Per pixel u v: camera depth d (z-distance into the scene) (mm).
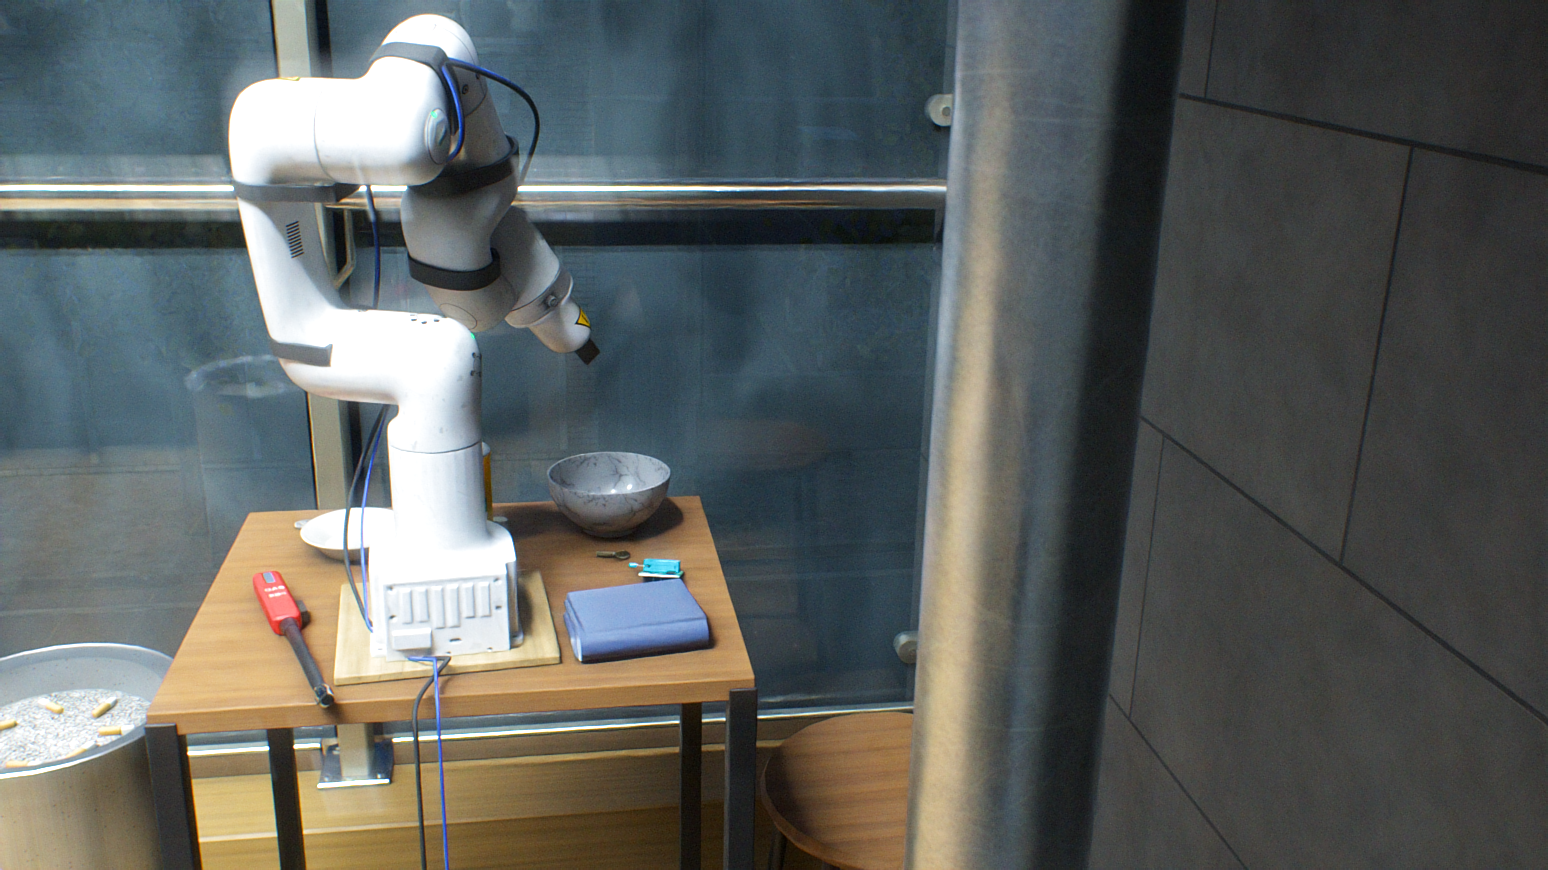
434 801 1958
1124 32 348
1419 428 910
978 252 376
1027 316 372
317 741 2018
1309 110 1028
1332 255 1003
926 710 431
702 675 1200
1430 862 913
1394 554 941
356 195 1743
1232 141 1143
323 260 1186
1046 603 398
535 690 1171
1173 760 1287
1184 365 1240
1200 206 1201
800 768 1559
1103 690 422
